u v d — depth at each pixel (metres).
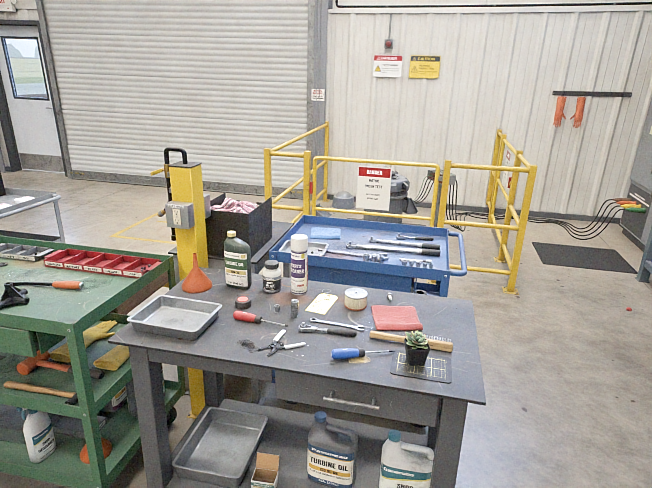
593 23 5.121
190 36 6.084
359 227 2.676
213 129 6.417
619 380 2.819
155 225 5.244
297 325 1.644
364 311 1.750
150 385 1.613
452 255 4.622
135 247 4.611
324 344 1.536
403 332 1.618
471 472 2.145
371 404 1.389
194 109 6.385
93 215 5.522
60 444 2.027
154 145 6.696
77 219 5.369
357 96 5.924
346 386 1.424
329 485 1.799
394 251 2.343
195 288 1.852
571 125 5.496
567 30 5.194
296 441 2.021
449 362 1.455
